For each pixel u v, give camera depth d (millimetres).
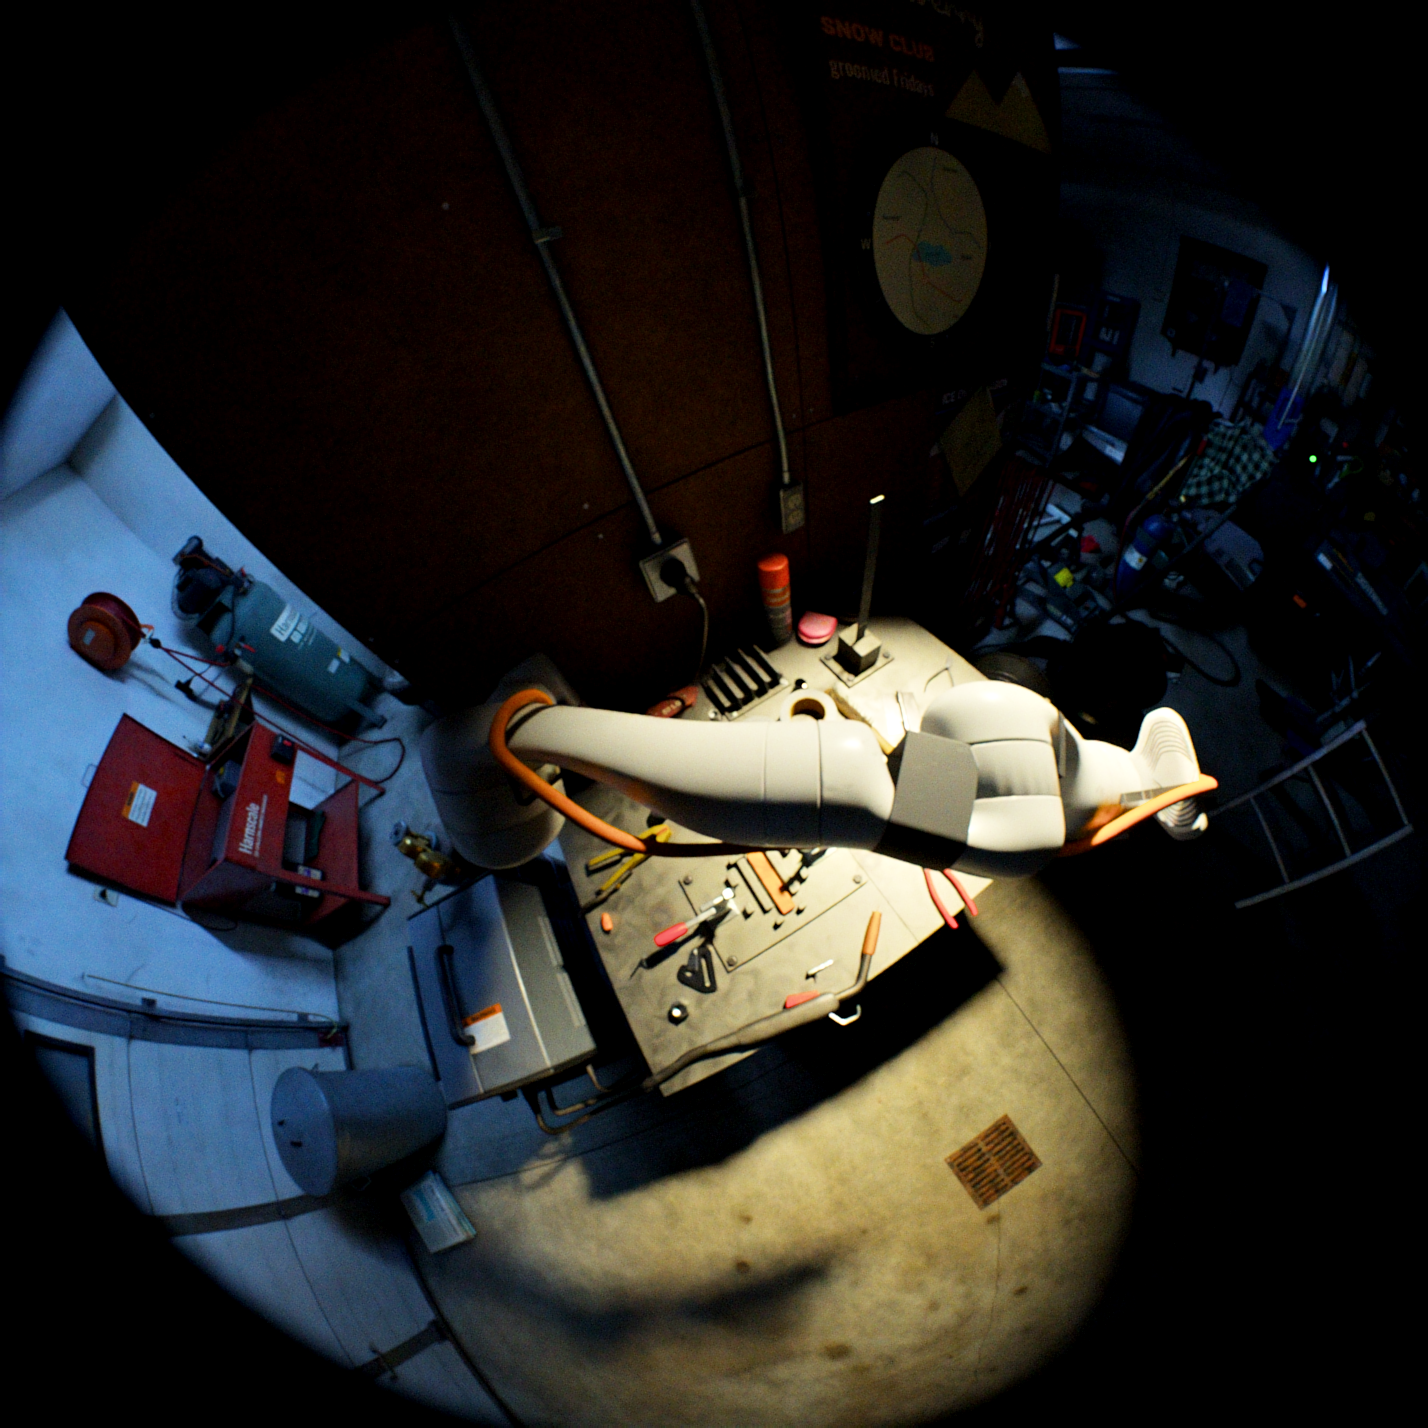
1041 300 613
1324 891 629
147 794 946
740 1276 658
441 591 579
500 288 334
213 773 1360
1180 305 1535
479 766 216
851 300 513
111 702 882
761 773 182
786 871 654
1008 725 160
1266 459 852
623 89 186
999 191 379
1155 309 1773
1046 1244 470
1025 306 621
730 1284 642
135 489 994
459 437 442
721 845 217
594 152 245
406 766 2203
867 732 188
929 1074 950
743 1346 465
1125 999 861
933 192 366
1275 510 906
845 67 184
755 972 592
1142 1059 724
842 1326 471
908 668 842
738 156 286
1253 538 1085
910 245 443
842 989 548
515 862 237
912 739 175
